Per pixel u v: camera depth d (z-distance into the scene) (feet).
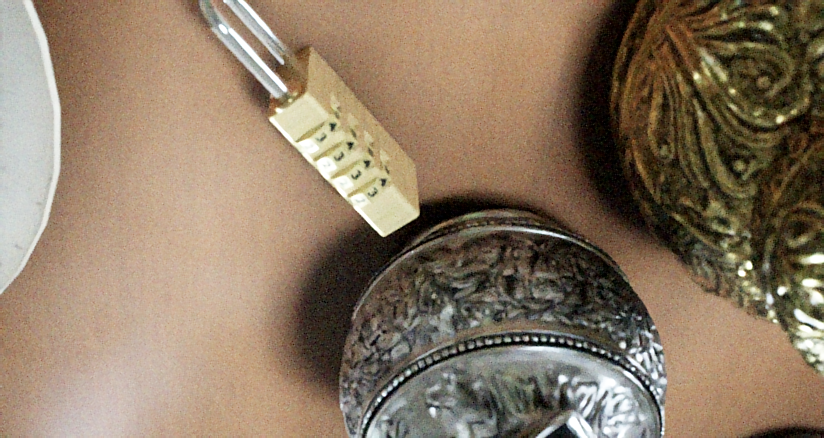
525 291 0.786
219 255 0.958
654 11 0.770
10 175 0.804
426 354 0.776
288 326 1.024
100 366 1.048
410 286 0.823
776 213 0.662
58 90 0.834
